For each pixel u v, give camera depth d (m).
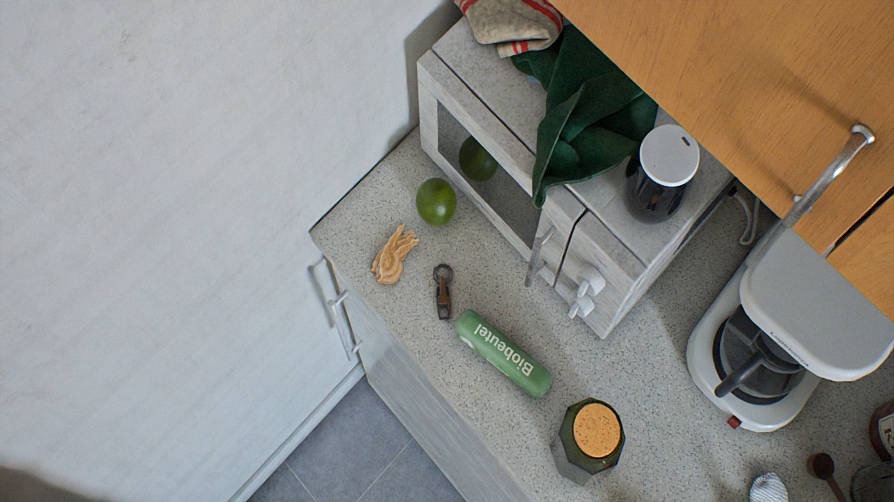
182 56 0.910
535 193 1.163
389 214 1.447
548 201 1.183
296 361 1.826
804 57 0.723
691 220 1.166
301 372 1.900
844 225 0.816
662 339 1.376
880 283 0.828
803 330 1.065
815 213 0.838
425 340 1.374
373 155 1.451
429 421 1.743
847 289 1.083
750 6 0.735
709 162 1.191
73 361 1.132
